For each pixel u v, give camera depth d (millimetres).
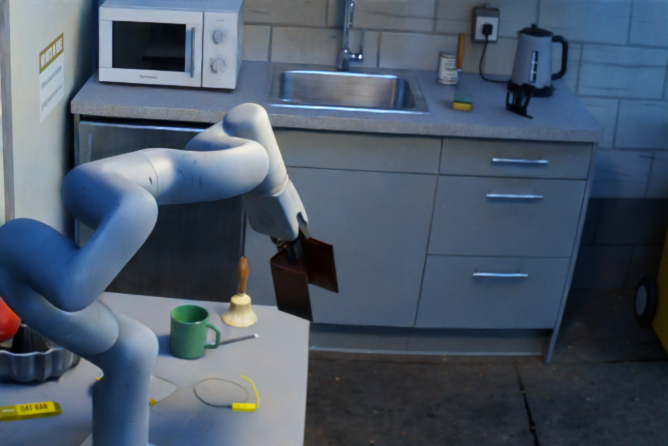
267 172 1513
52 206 3133
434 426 2682
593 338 3042
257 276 3115
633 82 3168
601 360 2890
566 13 3183
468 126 2777
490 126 2758
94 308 1368
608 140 3247
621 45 3151
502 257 2887
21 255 1263
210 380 1847
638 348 2918
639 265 3321
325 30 3436
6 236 1296
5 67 2498
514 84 3078
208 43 3119
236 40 3094
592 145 2721
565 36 3203
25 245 1266
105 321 1383
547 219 2817
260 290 3125
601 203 3312
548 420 2608
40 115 2921
